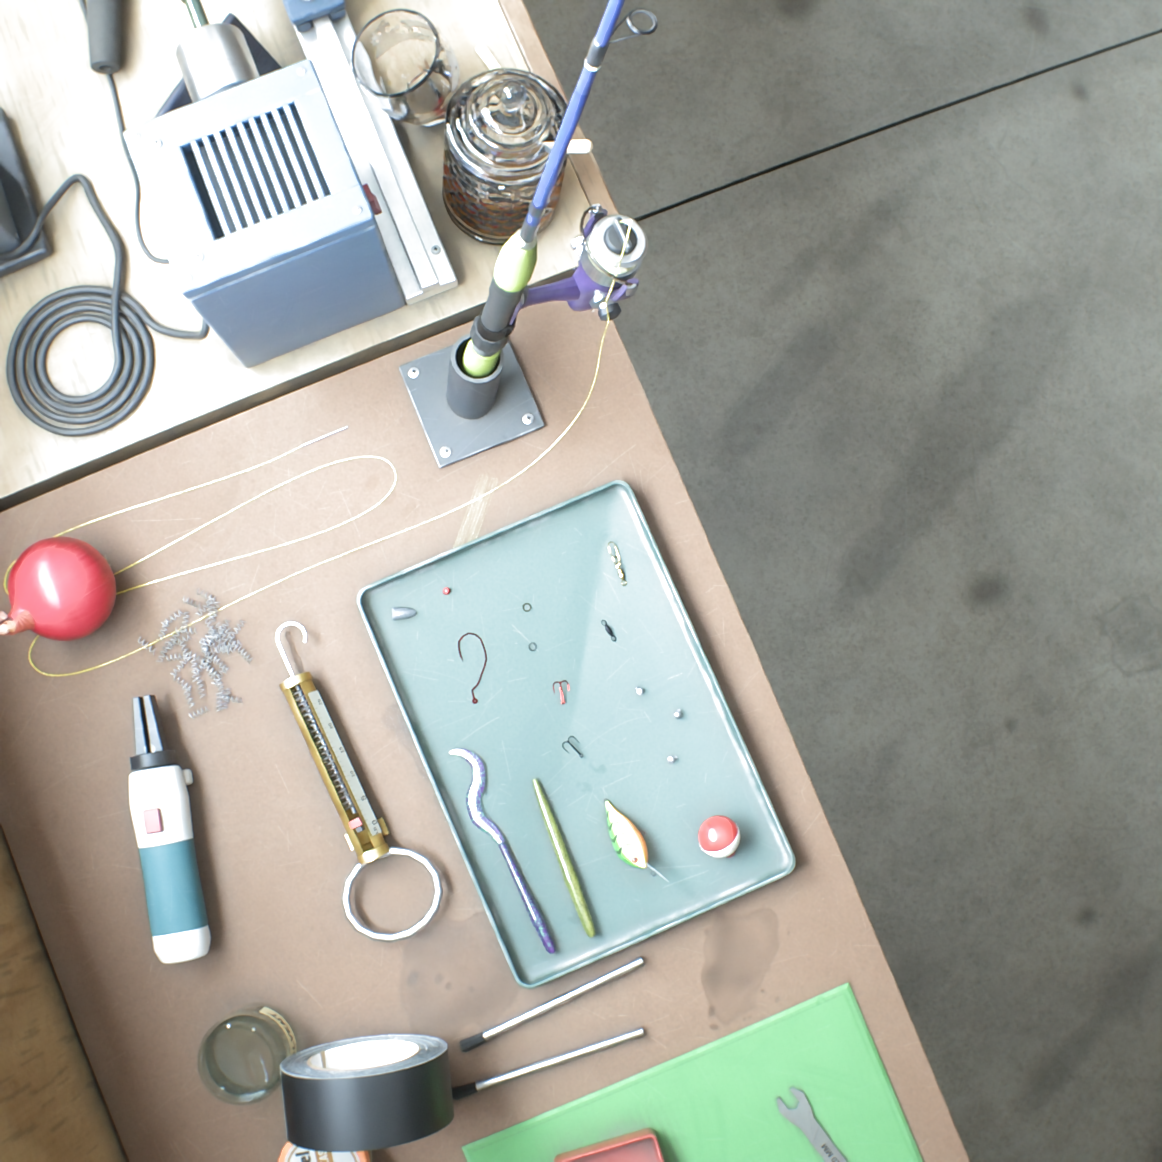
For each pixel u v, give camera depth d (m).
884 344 1.945
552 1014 0.937
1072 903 1.838
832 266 1.960
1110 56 2.019
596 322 1.008
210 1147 0.919
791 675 1.875
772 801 0.961
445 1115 0.850
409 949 0.942
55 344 0.998
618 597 0.976
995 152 1.991
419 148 1.025
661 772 0.959
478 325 0.847
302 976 0.938
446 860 0.951
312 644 0.971
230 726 0.961
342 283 0.911
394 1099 0.819
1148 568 1.906
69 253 1.008
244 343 0.943
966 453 1.924
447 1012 0.936
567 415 0.998
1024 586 1.899
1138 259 1.972
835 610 1.889
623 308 1.944
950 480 1.918
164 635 0.966
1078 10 2.030
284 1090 0.844
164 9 1.039
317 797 0.955
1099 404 1.939
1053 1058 1.807
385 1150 0.922
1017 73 2.011
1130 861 1.847
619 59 2.000
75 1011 0.930
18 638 0.967
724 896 0.944
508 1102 0.928
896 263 1.963
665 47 2.004
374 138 0.998
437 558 0.965
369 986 0.938
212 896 0.944
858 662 1.879
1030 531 1.910
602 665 0.969
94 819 0.950
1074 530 1.912
